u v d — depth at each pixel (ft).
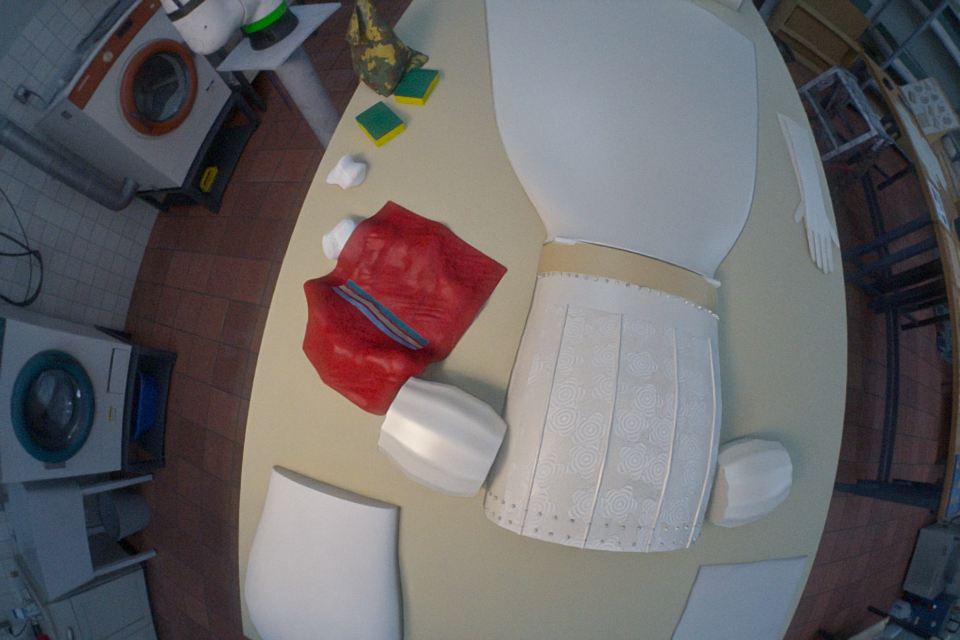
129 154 2.645
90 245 3.266
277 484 1.388
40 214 1.952
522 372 1.375
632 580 1.425
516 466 1.262
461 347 1.574
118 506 3.311
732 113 1.769
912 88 1.926
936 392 4.220
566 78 1.770
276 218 4.689
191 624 3.750
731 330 1.581
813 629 3.644
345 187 1.631
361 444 1.519
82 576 1.984
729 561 1.421
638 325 1.321
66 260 2.774
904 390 4.262
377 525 1.374
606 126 1.716
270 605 1.162
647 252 1.457
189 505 4.098
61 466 1.973
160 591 3.812
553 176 1.628
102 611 2.265
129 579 3.191
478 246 1.635
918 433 4.108
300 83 2.574
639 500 1.145
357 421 1.533
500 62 1.794
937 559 2.564
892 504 3.922
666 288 1.380
